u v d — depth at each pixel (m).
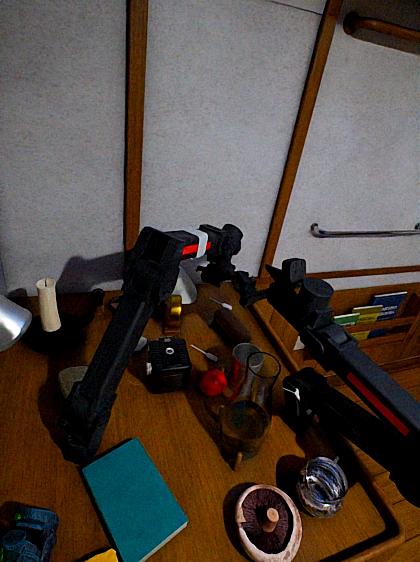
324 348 0.620
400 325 1.751
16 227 0.883
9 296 0.981
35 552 0.458
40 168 0.826
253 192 1.066
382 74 0.991
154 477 0.599
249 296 0.719
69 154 0.831
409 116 1.104
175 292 1.092
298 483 0.610
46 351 0.827
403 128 1.122
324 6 0.834
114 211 0.950
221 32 0.797
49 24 0.686
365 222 1.303
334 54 0.913
